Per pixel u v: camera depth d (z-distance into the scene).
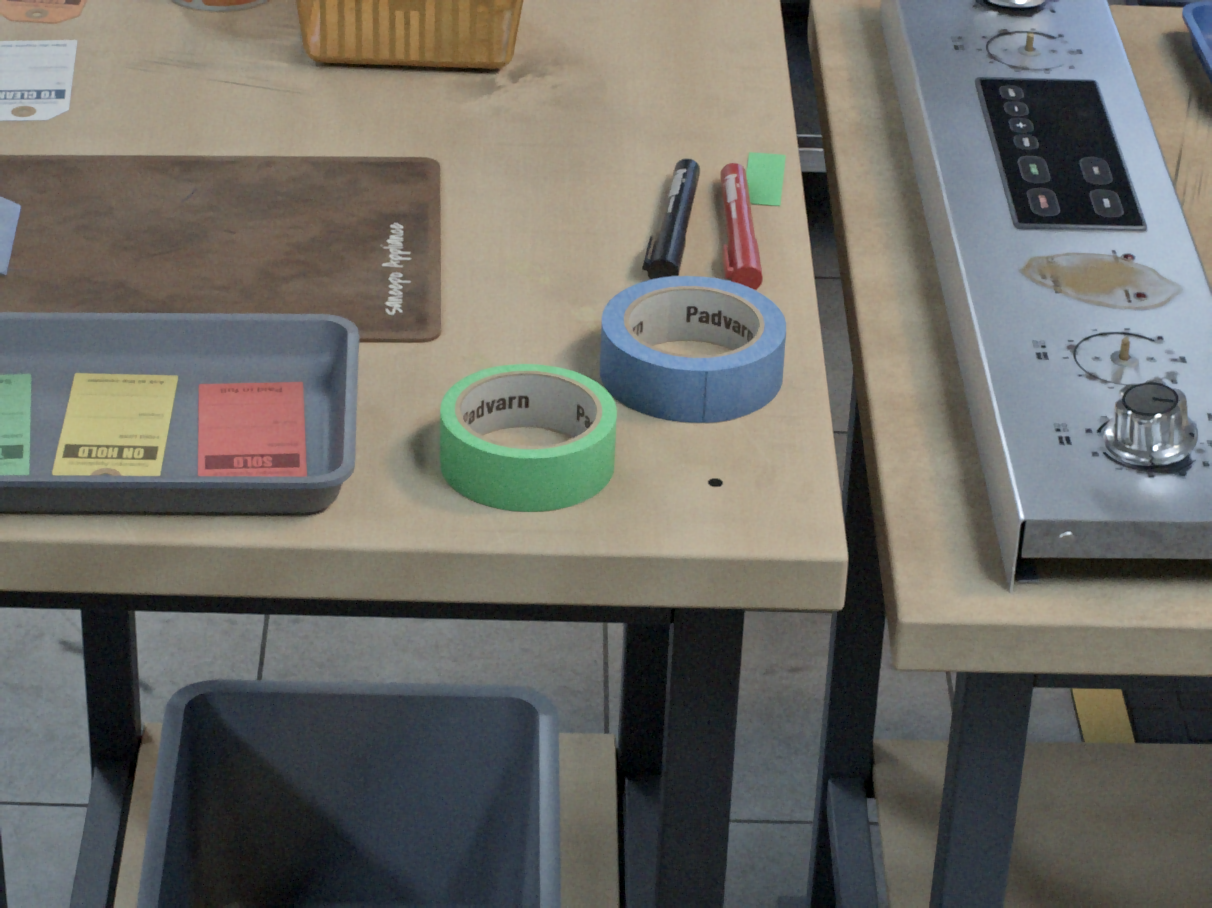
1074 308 2.049
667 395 1.935
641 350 1.939
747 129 2.252
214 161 2.181
